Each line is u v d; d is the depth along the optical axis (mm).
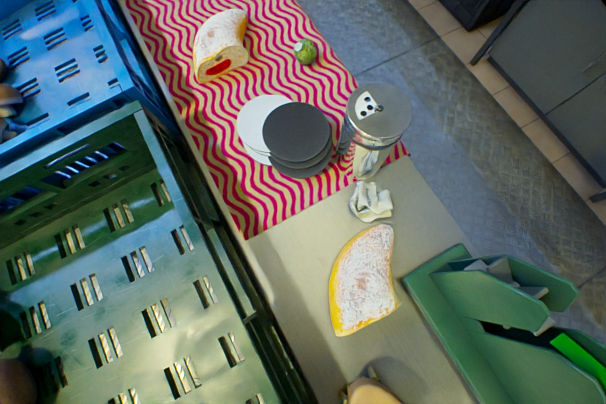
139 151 338
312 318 298
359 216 319
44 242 366
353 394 242
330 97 372
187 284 341
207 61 351
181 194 259
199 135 357
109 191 375
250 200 333
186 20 409
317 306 301
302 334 294
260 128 332
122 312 337
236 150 351
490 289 208
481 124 1243
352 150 279
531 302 176
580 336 185
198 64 350
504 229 1112
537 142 1219
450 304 281
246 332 226
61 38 448
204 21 409
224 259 292
